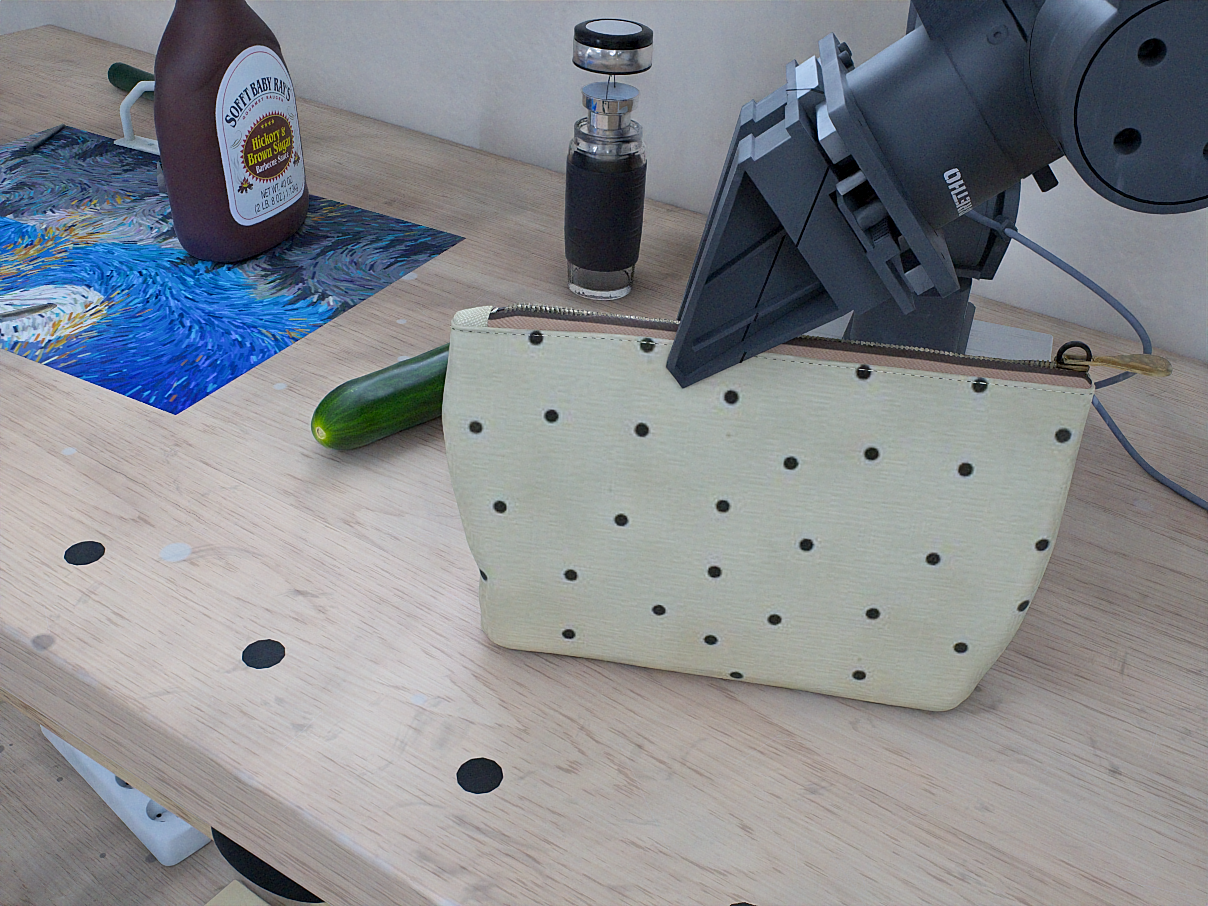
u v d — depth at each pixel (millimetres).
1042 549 484
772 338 444
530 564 517
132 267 855
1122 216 816
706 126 956
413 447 689
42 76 1184
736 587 507
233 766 493
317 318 807
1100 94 316
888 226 407
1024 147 396
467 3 1026
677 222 971
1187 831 491
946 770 511
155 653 543
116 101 1136
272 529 621
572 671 548
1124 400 775
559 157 1046
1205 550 648
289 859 498
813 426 474
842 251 415
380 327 803
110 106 1124
